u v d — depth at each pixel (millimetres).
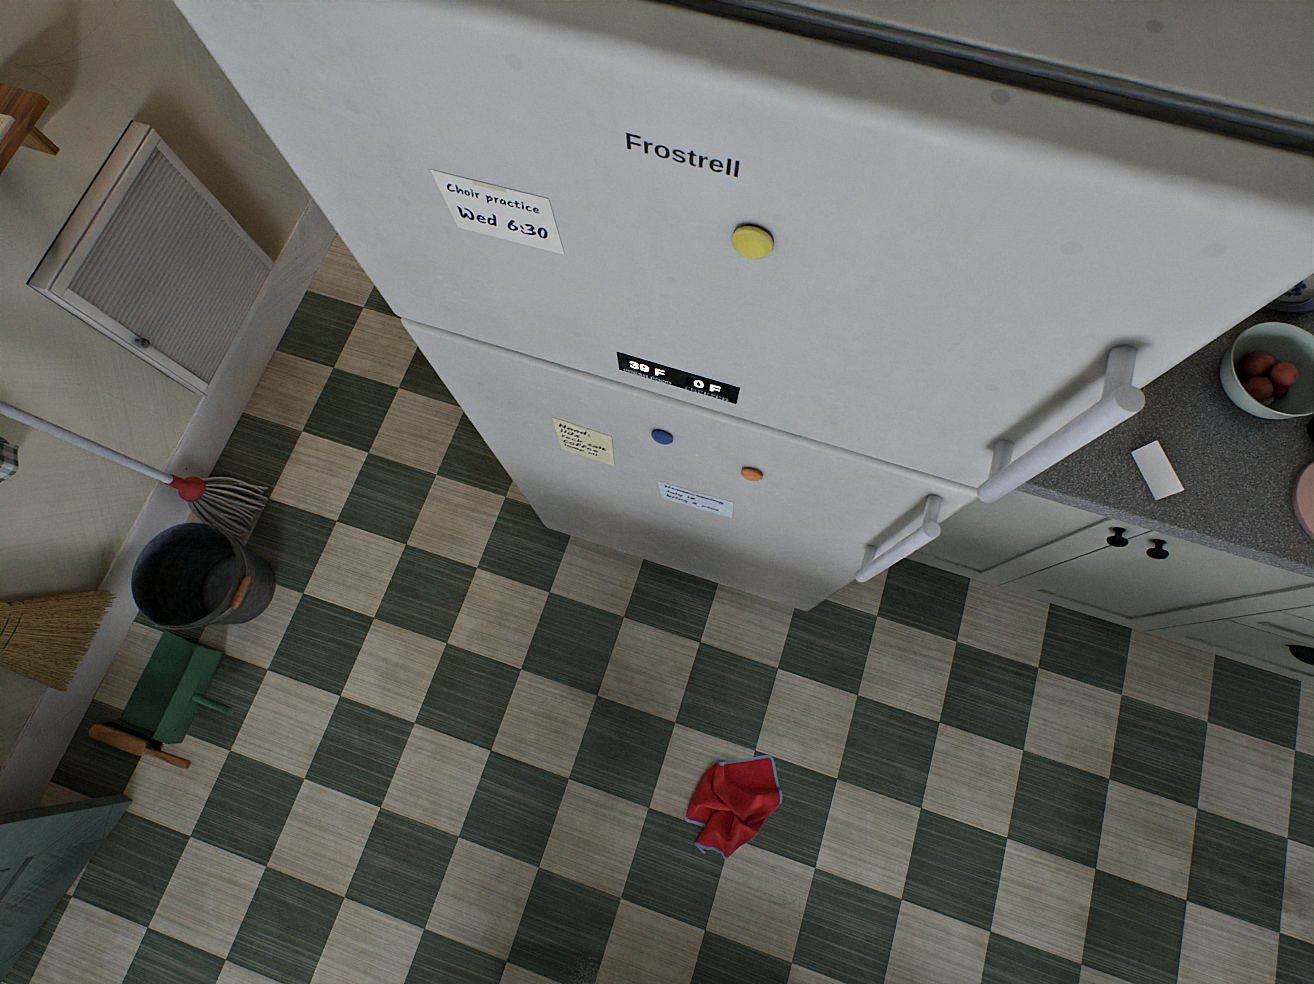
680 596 2037
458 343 950
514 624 2025
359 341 2283
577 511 1706
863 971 1771
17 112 1297
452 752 1933
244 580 1862
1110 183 406
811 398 770
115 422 1810
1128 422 1190
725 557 1654
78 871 1847
